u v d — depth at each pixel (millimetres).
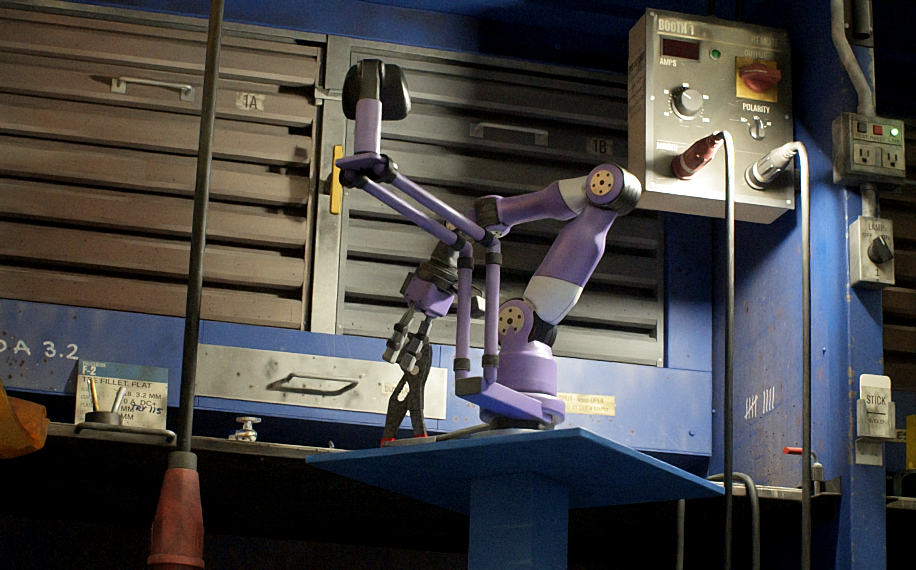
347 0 3601
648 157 3207
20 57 3476
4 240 3341
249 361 3373
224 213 3452
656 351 3589
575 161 3667
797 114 3347
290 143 3517
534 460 2686
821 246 3199
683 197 3226
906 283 3806
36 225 3404
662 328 3604
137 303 3371
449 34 3634
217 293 3417
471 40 3642
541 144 3638
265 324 3423
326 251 3468
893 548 3474
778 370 3315
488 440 2608
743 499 3082
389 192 2639
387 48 3604
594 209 2841
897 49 3719
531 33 3677
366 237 3507
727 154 3028
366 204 3523
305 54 3570
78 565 3677
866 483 2998
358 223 3554
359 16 3598
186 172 3455
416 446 2666
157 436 2856
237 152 3490
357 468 2777
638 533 3392
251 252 3489
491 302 2702
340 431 3451
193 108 3493
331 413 3389
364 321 3465
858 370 3045
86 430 2832
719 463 3522
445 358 3467
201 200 2819
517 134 3633
